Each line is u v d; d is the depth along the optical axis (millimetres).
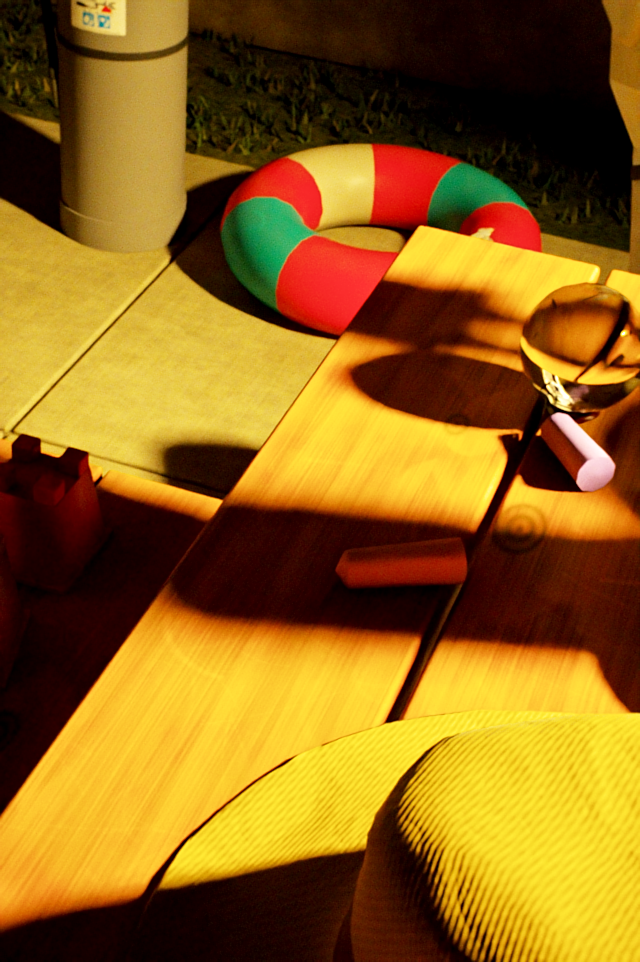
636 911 577
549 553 928
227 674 830
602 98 3276
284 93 3300
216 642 849
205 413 2349
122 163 2625
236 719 805
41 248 2706
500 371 1081
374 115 3243
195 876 720
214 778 773
